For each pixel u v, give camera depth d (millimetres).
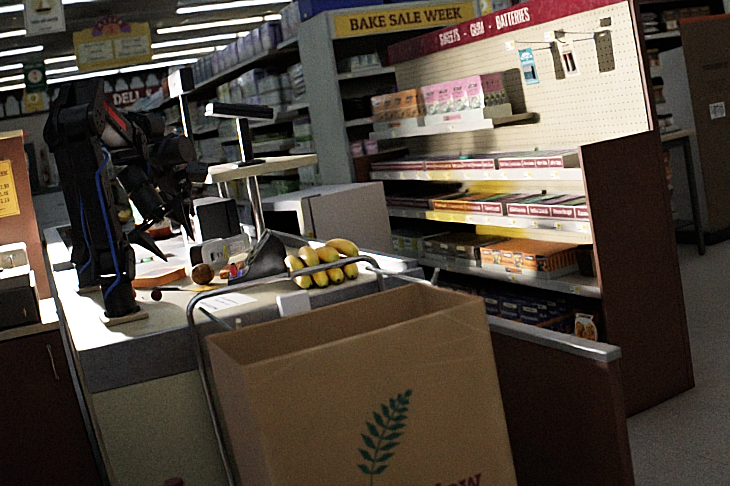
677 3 8158
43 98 23463
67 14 13291
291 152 7068
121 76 24818
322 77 5927
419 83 4335
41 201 11689
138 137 1660
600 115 3151
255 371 865
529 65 3267
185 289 1711
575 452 1163
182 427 1280
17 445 2264
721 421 2612
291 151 7072
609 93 3088
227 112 2170
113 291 1436
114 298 1436
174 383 1282
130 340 1249
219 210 2243
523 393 1260
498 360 1308
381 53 6596
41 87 14639
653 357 2868
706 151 5292
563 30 3260
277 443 870
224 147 9318
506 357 1286
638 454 2490
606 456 1099
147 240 1642
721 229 5310
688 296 4204
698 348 3384
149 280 1797
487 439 1009
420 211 3937
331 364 912
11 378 2282
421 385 968
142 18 15495
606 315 2772
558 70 3327
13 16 12287
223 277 1779
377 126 4385
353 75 5945
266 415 867
